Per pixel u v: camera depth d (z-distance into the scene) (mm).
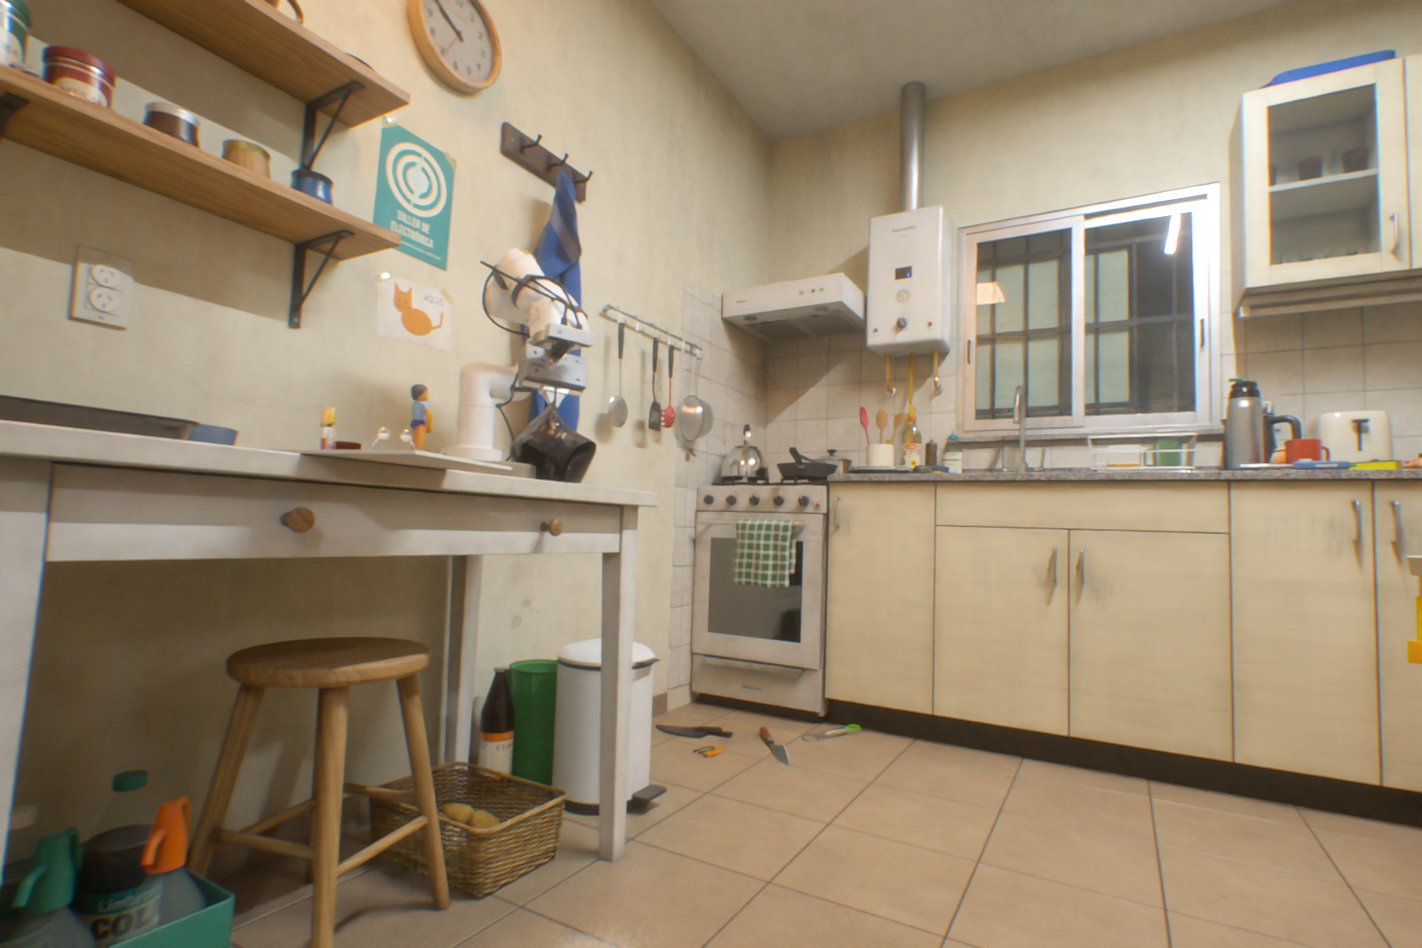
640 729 1735
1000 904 1327
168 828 883
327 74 1364
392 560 1640
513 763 1857
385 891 1296
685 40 2769
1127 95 2703
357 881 1328
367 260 1588
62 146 1084
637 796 1681
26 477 667
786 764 2079
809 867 1447
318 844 1020
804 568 2558
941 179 3039
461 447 1588
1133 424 2649
